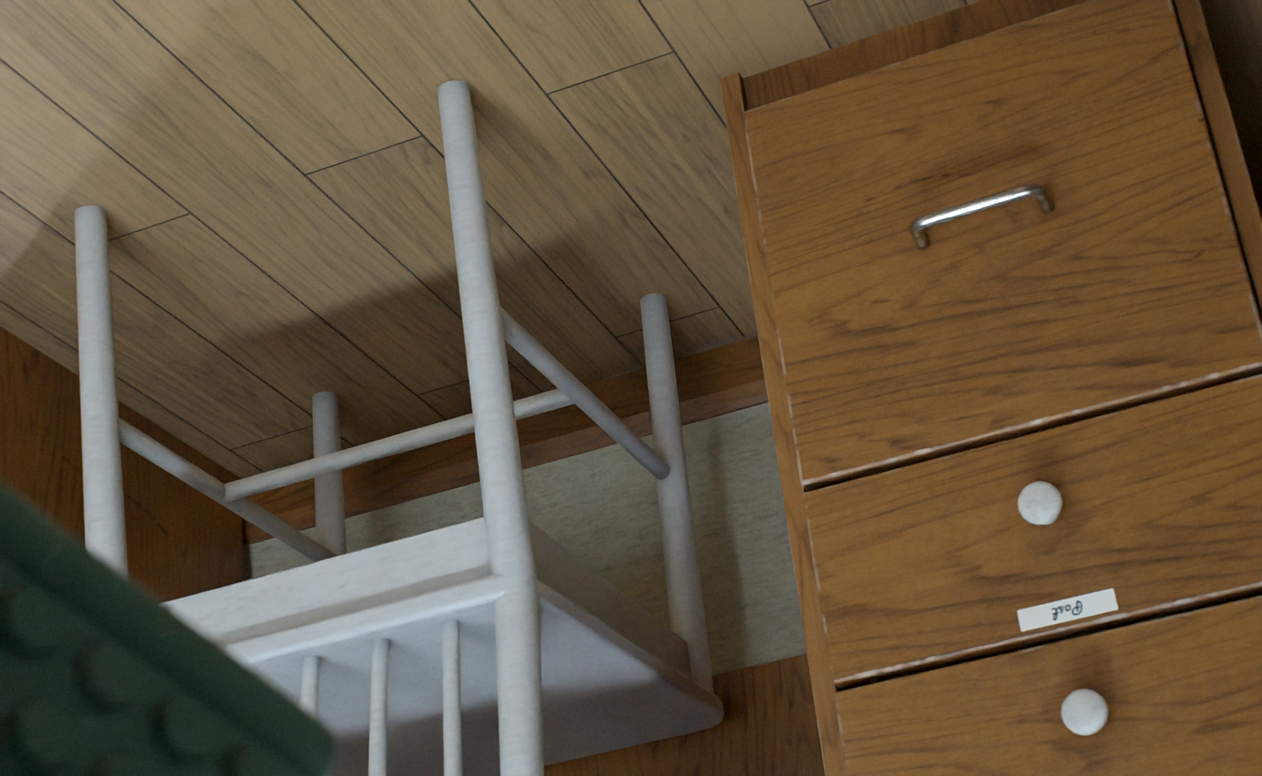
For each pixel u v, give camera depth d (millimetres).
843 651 1495
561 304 2085
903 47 1708
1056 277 1543
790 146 1680
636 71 1734
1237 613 1396
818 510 1546
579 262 2013
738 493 2144
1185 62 1571
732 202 1943
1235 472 1434
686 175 1891
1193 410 1463
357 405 2239
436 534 1602
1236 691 1377
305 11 1613
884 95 1664
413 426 2301
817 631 1528
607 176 1877
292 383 2176
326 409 2190
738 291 2101
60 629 81
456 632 1573
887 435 1548
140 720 83
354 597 1609
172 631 86
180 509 2228
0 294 1947
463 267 1653
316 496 2149
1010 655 1446
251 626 1636
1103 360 1504
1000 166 1598
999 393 1525
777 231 1654
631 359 2212
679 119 1807
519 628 1530
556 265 2013
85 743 80
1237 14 1756
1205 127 1544
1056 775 1402
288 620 1625
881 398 1561
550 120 1786
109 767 80
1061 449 1490
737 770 1960
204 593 1666
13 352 2008
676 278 2063
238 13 1606
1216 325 1480
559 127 1797
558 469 2240
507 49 1687
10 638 79
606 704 1810
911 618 1485
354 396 2219
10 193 1796
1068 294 1534
